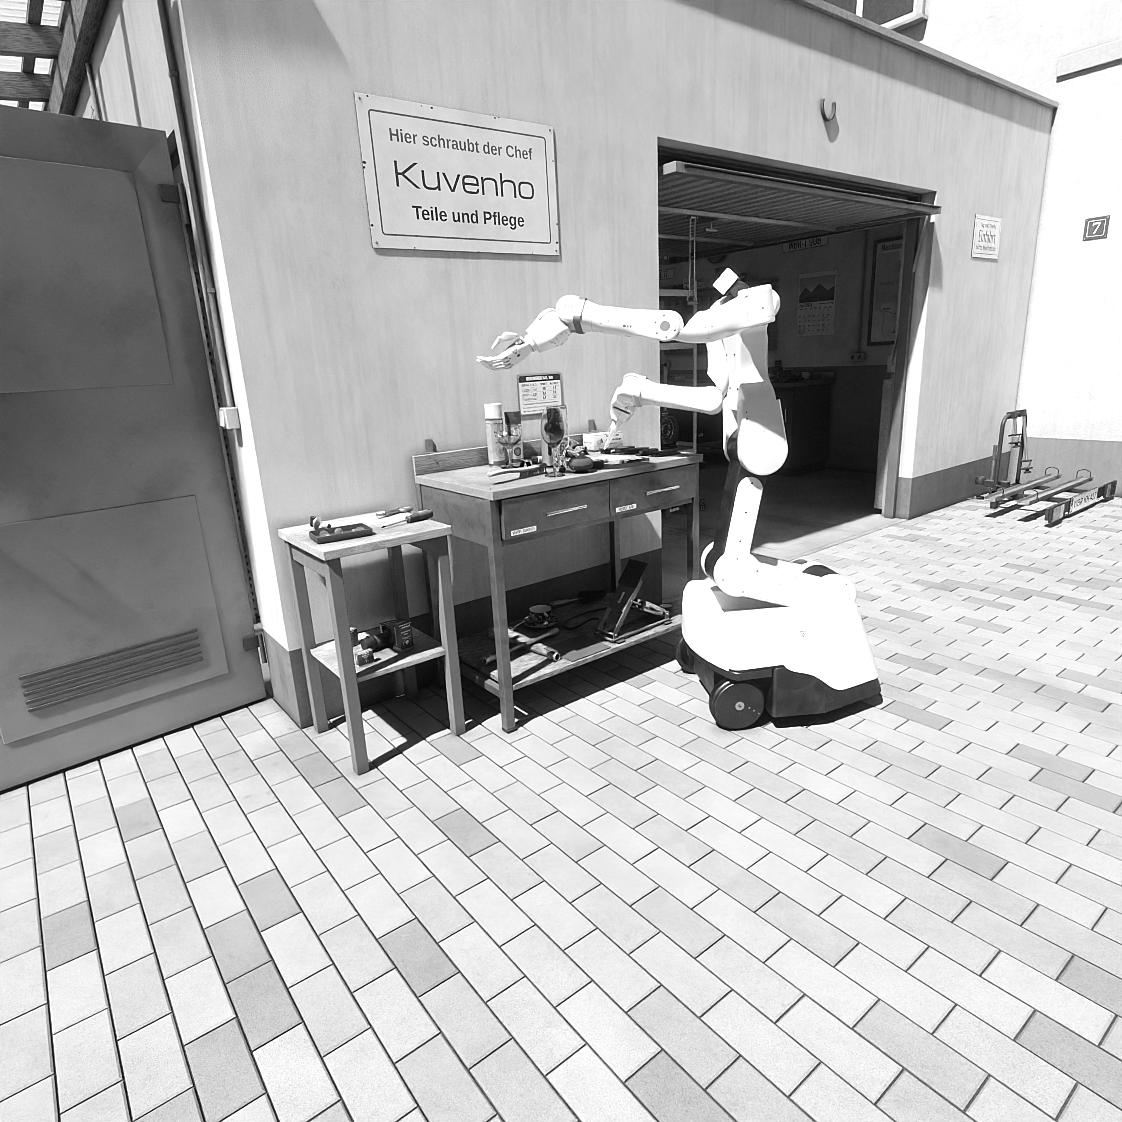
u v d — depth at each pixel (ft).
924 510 17.112
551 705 8.682
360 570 8.516
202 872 6.079
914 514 16.839
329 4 7.177
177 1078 4.310
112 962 5.189
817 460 23.563
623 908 5.446
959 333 16.531
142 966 5.141
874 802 6.540
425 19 7.783
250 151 6.990
